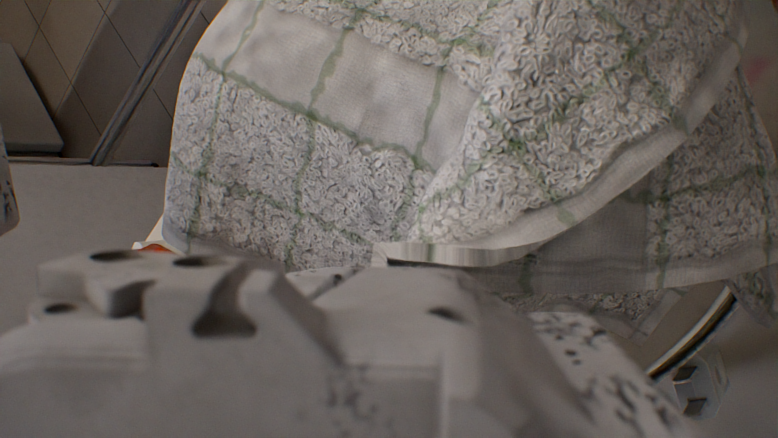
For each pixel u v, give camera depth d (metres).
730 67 0.144
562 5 0.127
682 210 0.144
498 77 0.130
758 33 0.200
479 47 0.151
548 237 0.133
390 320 0.055
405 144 0.160
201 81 0.180
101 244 1.283
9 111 2.082
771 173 0.156
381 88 0.158
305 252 0.189
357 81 0.160
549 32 0.127
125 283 0.062
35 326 0.051
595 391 0.060
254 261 0.075
